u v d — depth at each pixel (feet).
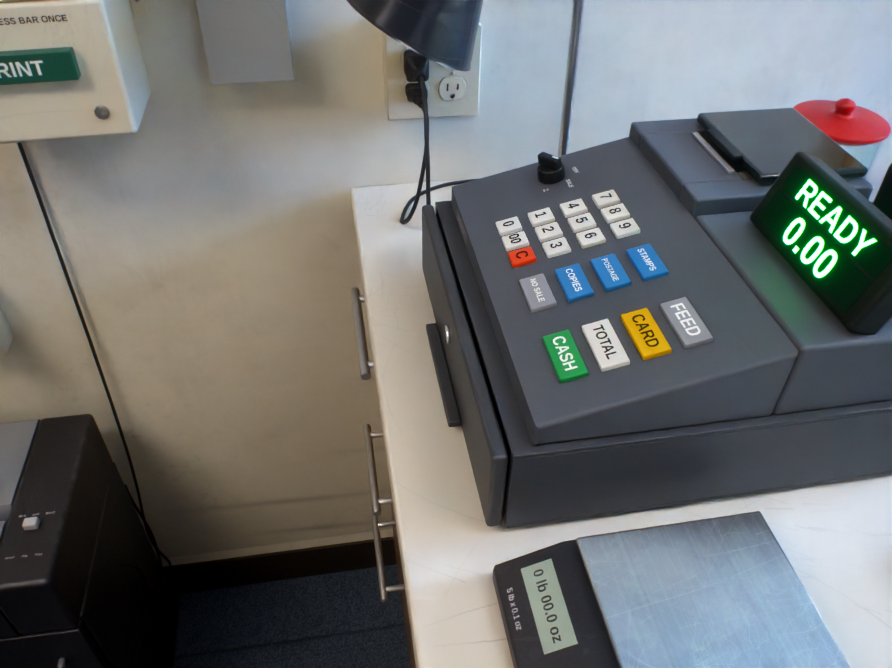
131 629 3.972
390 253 2.932
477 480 1.984
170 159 3.113
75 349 3.676
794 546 1.921
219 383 3.979
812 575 1.856
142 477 4.363
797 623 1.585
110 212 3.225
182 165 3.139
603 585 1.655
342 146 3.204
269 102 3.024
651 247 2.065
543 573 1.747
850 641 1.722
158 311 3.609
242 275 3.553
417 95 2.836
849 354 1.725
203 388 3.984
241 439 4.289
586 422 1.728
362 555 5.228
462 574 1.856
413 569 1.866
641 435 1.788
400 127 3.190
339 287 3.694
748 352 1.731
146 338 3.704
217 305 3.644
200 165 3.153
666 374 1.738
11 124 2.523
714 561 1.702
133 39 2.682
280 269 3.566
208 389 3.994
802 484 2.029
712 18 3.094
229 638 4.930
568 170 2.467
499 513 1.884
